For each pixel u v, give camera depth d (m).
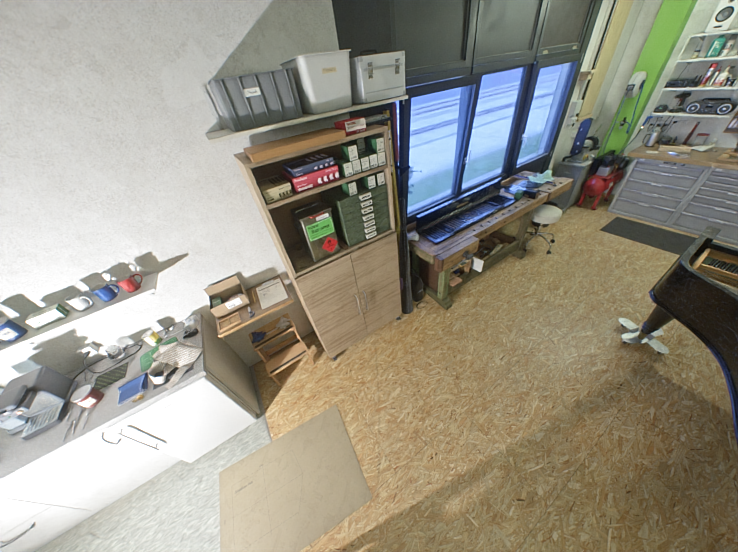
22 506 1.322
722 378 1.831
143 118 1.248
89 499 1.546
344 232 1.793
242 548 1.482
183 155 1.408
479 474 1.611
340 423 1.969
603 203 4.021
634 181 3.407
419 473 1.658
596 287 2.687
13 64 0.966
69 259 1.356
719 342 1.289
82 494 1.499
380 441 1.837
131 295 1.447
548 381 2.002
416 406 1.995
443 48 1.984
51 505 1.418
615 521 1.362
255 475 1.769
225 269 1.872
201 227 1.642
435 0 1.766
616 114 3.622
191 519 1.621
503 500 1.498
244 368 2.321
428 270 2.777
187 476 1.819
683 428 1.637
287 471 1.764
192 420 1.646
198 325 1.814
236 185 1.633
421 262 2.829
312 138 1.278
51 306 1.346
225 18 1.229
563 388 1.945
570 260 3.076
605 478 1.506
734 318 1.227
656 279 2.656
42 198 1.190
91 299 1.384
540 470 1.582
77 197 1.256
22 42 0.953
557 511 1.427
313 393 2.195
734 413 1.088
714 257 1.597
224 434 1.894
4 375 1.442
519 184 3.021
